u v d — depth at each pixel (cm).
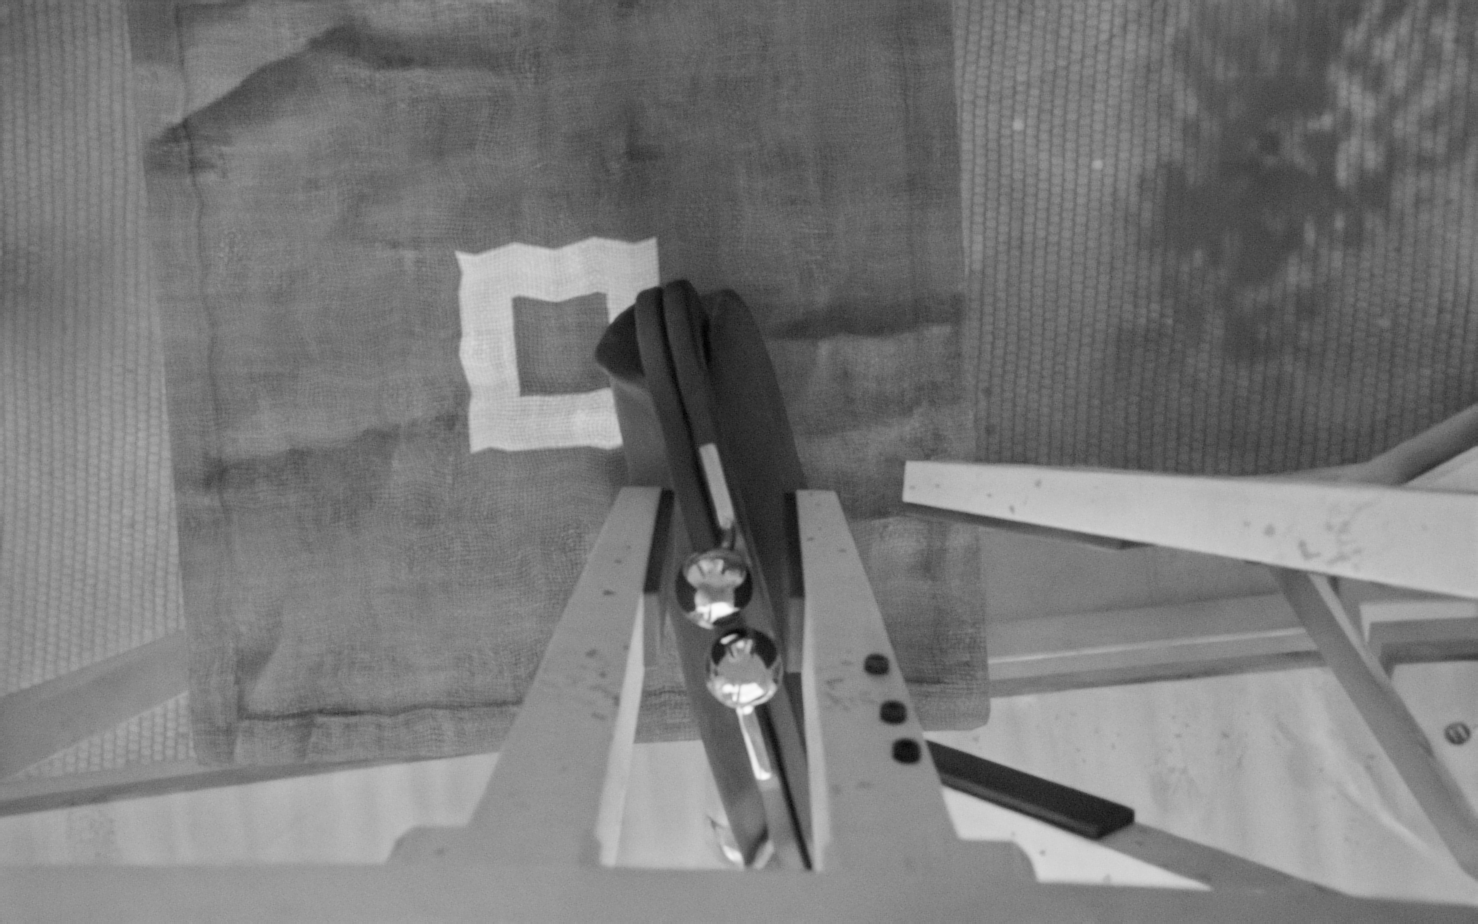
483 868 7.9
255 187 24.9
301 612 25.1
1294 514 13.7
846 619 13.8
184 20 24.9
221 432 25.1
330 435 25.0
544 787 10.7
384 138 24.7
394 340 24.8
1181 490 14.5
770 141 24.2
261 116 24.8
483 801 10.5
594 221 24.4
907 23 23.9
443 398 24.8
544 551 24.7
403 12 24.6
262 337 25.0
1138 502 14.9
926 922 7.5
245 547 25.2
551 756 11.2
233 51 24.8
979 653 24.2
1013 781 16.7
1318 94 23.5
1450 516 12.7
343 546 25.0
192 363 25.1
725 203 24.3
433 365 24.8
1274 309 23.6
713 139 24.2
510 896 7.7
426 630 25.0
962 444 24.1
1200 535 14.4
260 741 25.3
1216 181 23.6
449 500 24.8
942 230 24.0
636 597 14.2
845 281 24.1
